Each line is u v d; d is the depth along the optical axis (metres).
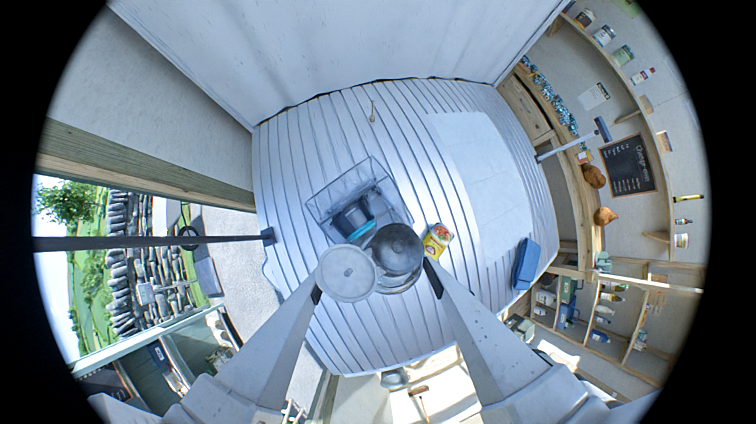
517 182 0.495
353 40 0.292
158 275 0.621
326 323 0.431
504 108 0.551
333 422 0.236
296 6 0.124
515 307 1.099
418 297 0.449
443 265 0.457
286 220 0.464
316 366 1.021
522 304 1.100
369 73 0.480
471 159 0.497
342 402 0.378
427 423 0.454
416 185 0.481
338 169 0.495
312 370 1.010
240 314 1.058
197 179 0.256
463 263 0.458
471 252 0.462
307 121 0.503
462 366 0.983
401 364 0.414
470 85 0.554
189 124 0.205
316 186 0.477
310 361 1.028
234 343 0.887
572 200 0.432
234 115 0.358
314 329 0.426
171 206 0.677
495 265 0.464
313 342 0.419
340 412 0.311
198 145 0.257
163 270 0.723
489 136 0.514
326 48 0.297
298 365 1.012
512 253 0.462
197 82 0.149
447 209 0.475
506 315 1.090
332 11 0.167
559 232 0.805
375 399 0.636
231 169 0.442
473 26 0.214
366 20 0.222
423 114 0.513
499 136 0.517
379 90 0.523
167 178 0.149
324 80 0.447
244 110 0.393
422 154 0.493
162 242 0.088
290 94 0.441
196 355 0.491
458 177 0.488
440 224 0.411
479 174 0.491
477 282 0.451
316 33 0.228
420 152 0.493
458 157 0.495
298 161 0.485
